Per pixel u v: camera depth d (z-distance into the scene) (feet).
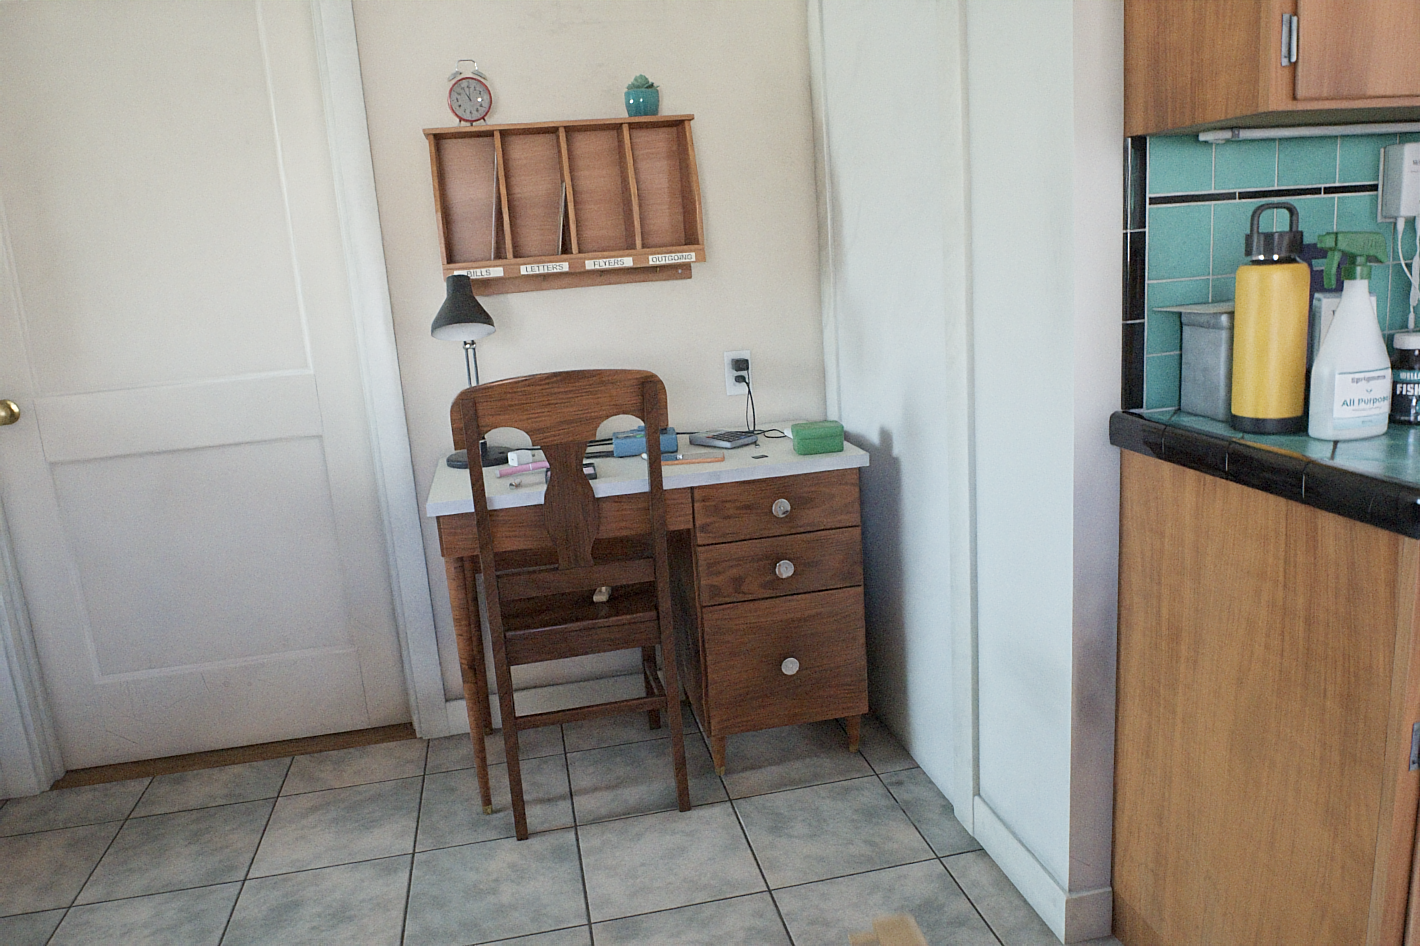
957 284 6.137
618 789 7.789
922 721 7.643
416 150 7.928
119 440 8.172
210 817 7.769
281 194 8.087
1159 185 4.937
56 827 7.750
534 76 7.989
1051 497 5.434
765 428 8.662
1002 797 6.440
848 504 7.504
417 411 8.326
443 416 8.374
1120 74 4.815
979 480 6.274
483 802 7.529
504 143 8.017
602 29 8.017
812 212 8.636
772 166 8.493
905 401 7.273
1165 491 4.878
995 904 6.133
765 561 7.466
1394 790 3.694
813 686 7.745
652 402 6.709
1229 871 4.692
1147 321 5.070
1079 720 5.495
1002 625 6.181
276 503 8.554
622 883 6.620
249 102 7.907
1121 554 5.306
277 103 7.910
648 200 8.322
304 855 7.178
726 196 8.468
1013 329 5.636
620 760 8.232
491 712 8.916
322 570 8.740
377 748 8.724
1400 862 3.766
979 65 5.659
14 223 7.746
